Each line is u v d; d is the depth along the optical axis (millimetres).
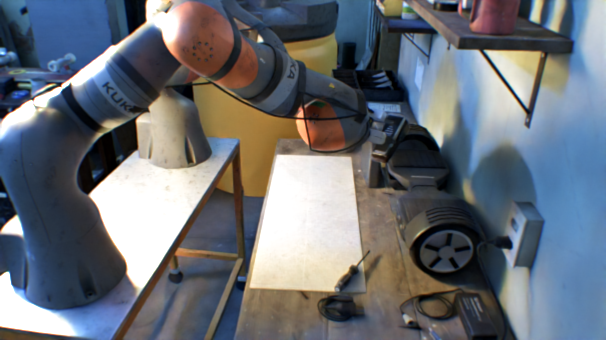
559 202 835
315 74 1059
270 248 1255
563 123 829
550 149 874
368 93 2255
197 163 1717
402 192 1532
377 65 3590
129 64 907
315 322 1023
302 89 1012
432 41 1835
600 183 713
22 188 927
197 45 850
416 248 1112
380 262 1210
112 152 2762
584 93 764
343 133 1105
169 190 1554
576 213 778
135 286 1136
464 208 1221
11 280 1119
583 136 764
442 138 1648
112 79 904
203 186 1580
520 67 1017
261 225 1357
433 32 1745
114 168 2798
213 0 910
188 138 1686
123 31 4599
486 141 1214
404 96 2348
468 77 1376
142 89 925
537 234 901
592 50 744
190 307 2172
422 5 1140
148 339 1999
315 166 1688
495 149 1150
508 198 1062
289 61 1011
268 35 1191
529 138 964
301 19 2652
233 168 1969
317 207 1441
